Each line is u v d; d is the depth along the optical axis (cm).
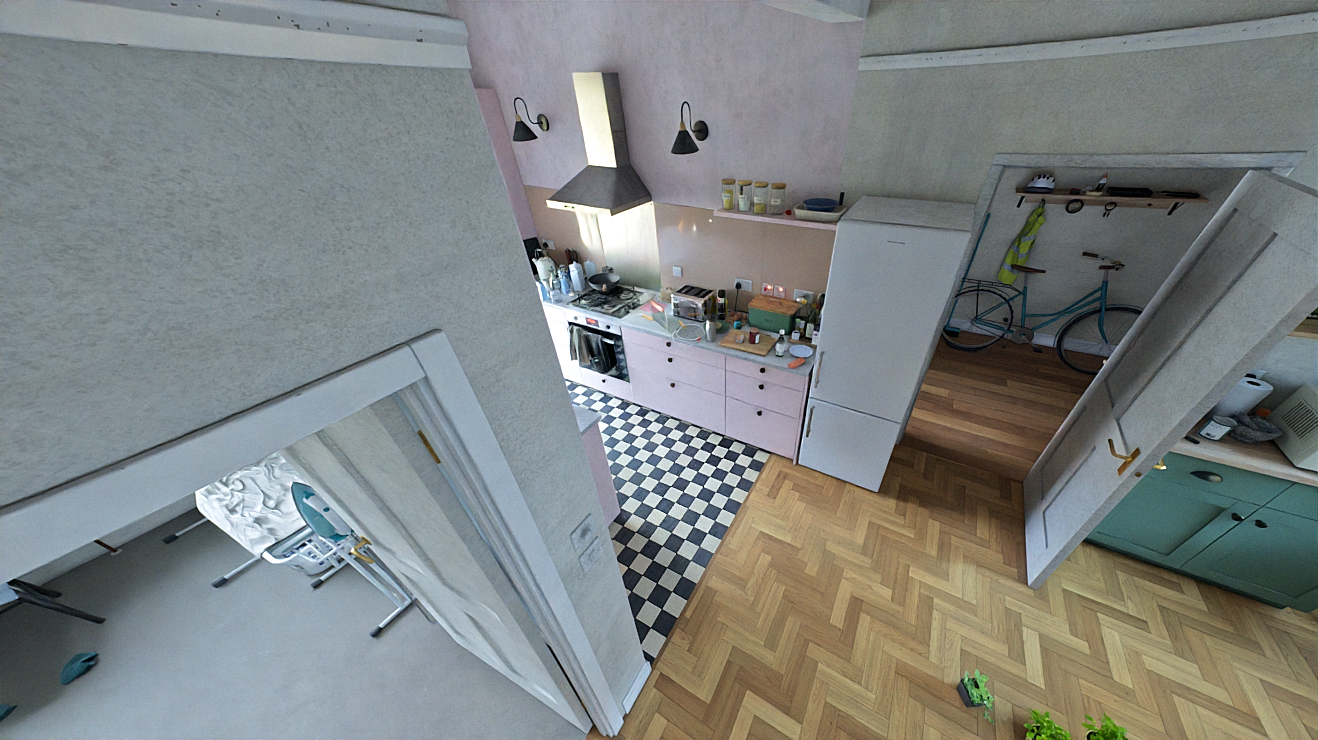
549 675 150.0
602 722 179.8
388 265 61.2
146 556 271.8
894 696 201.0
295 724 200.0
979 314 431.2
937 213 210.7
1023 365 424.0
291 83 49.1
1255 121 175.7
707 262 328.0
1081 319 392.9
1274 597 228.7
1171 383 180.3
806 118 243.6
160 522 289.3
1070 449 249.6
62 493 43.2
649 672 208.4
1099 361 427.4
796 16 222.0
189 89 43.8
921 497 293.0
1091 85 188.3
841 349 243.6
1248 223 172.7
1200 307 178.0
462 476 84.8
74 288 41.5
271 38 46.5
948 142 219.4
